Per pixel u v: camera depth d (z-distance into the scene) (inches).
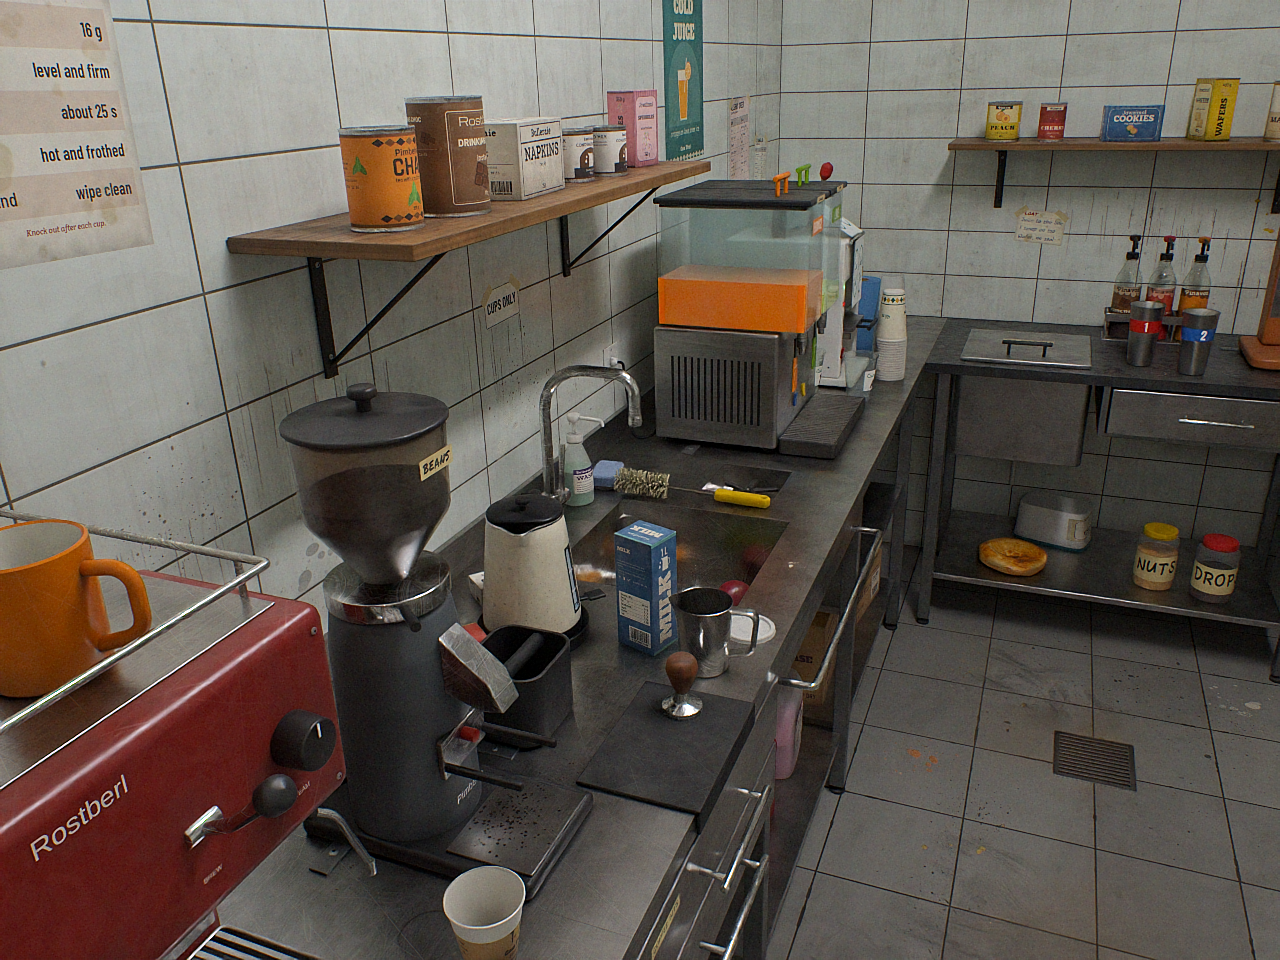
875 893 88.80
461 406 69.95
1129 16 117.94
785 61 134.26
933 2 125.13
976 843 94.11
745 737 54.19
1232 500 132.83
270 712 28.24
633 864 44.69
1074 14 119.95
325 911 42.66
